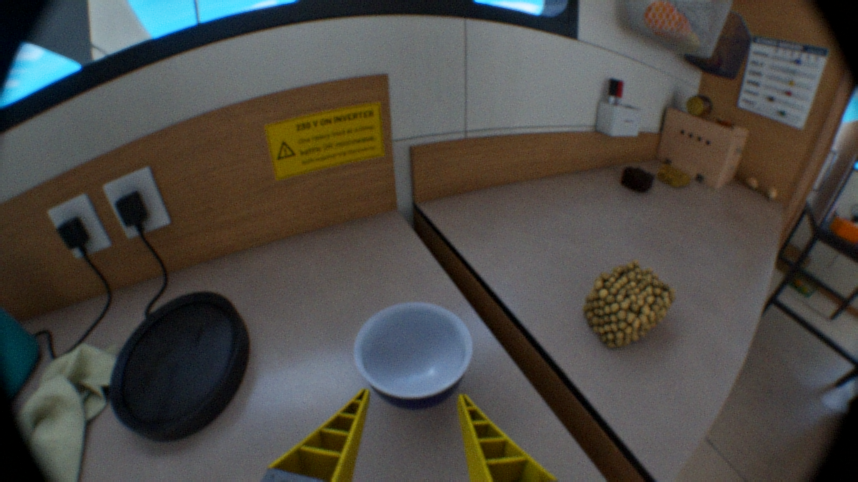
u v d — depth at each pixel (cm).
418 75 35.8
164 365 17.7
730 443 59.5
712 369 17.1
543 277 30.4
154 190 24.7
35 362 13.3
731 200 49.3
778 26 33.5
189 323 22.4
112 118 19.3
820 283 92.9
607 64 47.1
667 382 17.5
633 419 15.7
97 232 21.9
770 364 80.0
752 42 43.0
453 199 45.9
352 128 34.4
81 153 18.4
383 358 19.6
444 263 40.0
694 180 59.2
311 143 33.1
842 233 54.6
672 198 48.0
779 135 46.3
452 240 36.6
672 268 29.8
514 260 33.0
